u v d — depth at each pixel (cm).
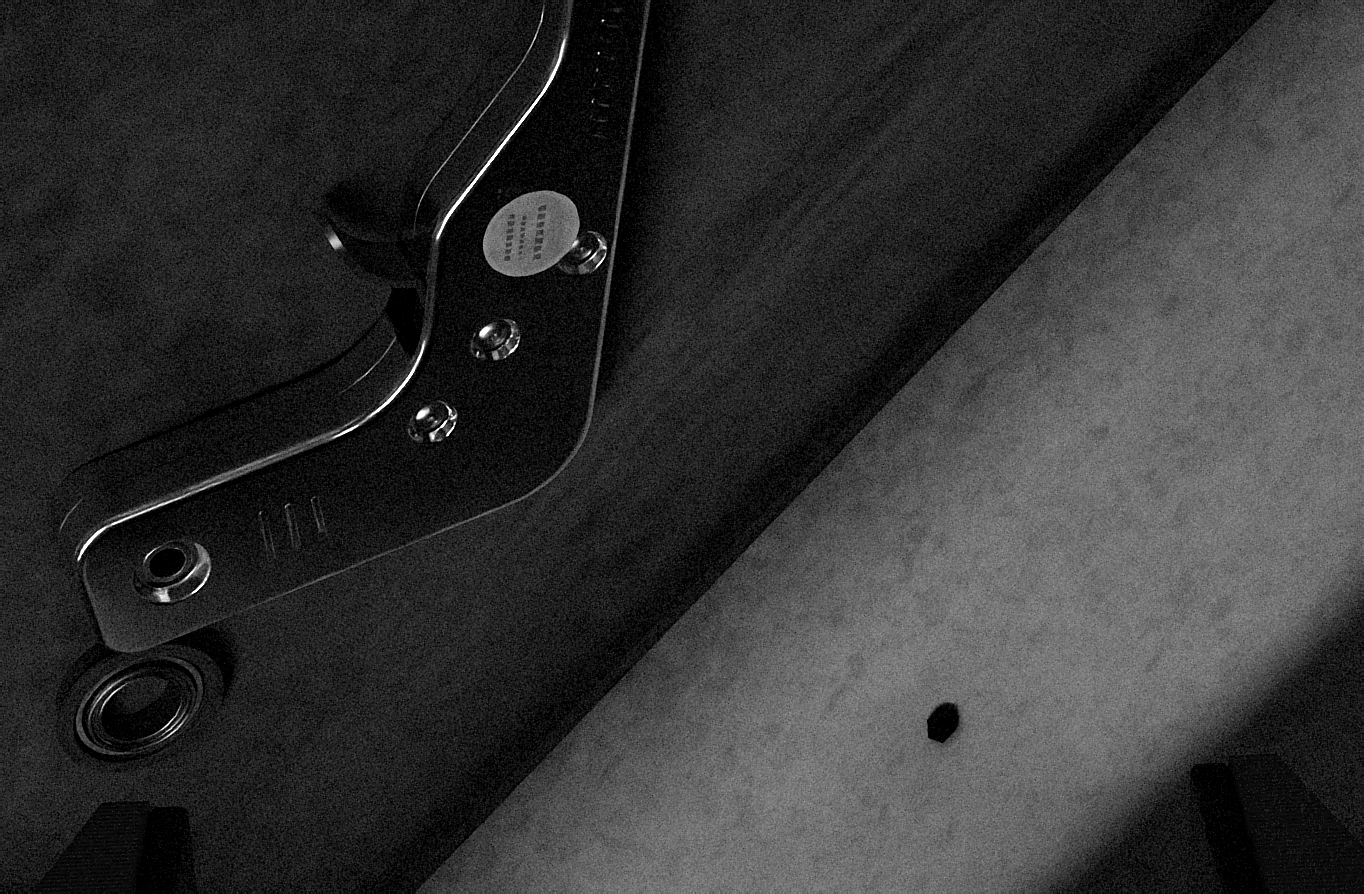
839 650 84.2
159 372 73.9
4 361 72.0
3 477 74.0
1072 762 79.7
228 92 69.9
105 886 20.1
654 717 86.9
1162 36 79.3
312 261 73.6
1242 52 81.8
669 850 85.6
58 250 70.8
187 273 72.5
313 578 76.5
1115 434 81.2
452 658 83.2
